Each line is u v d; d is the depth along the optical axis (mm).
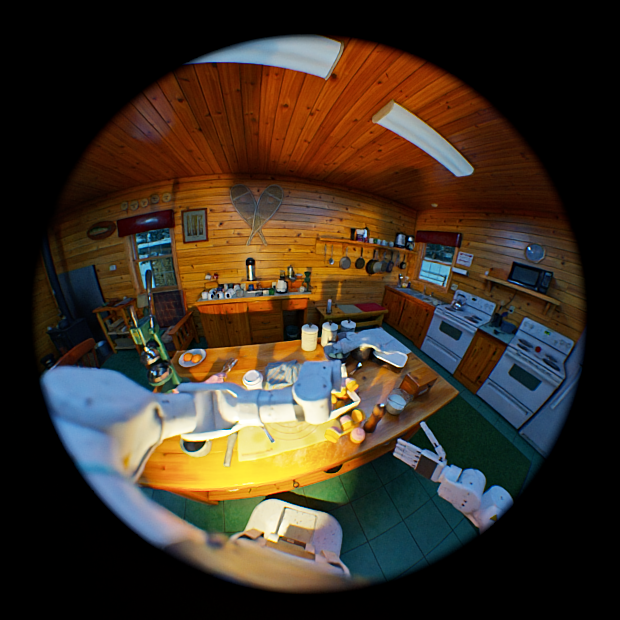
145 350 484
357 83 432
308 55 258
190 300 2344
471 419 1223
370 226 2734
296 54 252
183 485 309
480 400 1431
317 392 291
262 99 578
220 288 2134
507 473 561
